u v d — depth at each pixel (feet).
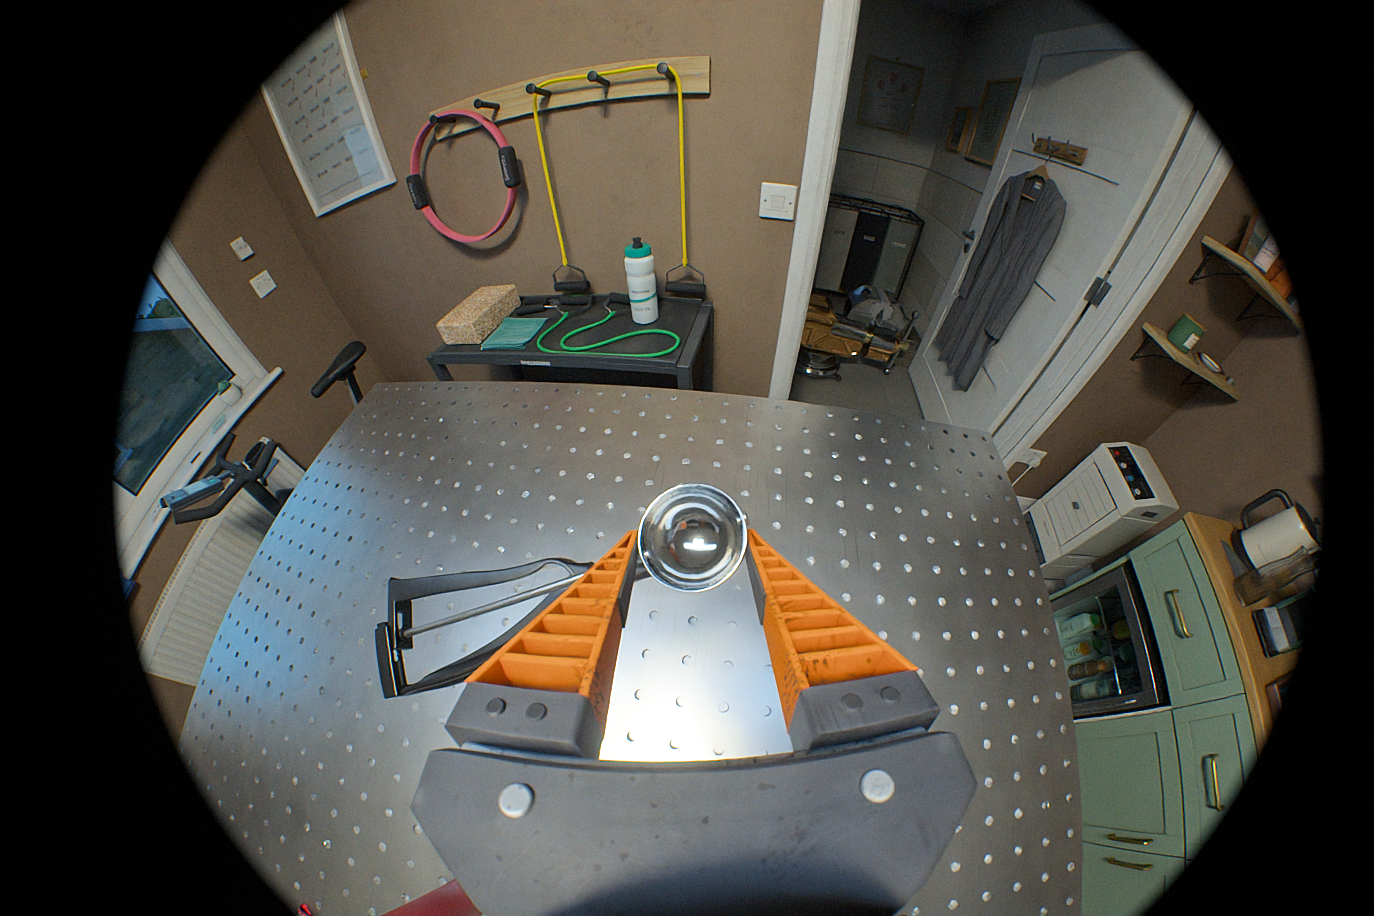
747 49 1.415
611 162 2.154
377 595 1.323
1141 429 2.997
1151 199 1.533
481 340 2.682
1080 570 4.039
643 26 1.308
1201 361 1.802
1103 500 2.982
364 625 1.226
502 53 1.367
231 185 1.260
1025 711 1.099
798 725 0.226
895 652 0.257
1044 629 1.330
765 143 1.950
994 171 3.555
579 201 2.431
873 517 1.688
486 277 3.077
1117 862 1.129
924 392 6.343
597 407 2.094
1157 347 2.159
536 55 1.421
